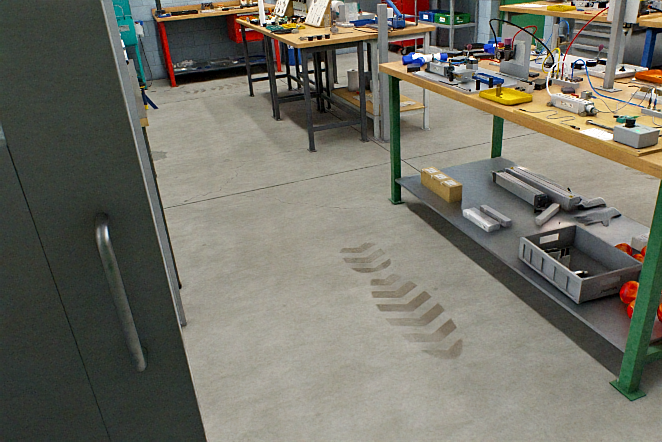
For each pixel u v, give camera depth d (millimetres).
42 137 739
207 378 2190
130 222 825
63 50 705
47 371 880
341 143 4718
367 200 3618
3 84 700
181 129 5470
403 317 2456
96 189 789
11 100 710
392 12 4242
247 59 6362
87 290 846
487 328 2345
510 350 2210
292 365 2223
